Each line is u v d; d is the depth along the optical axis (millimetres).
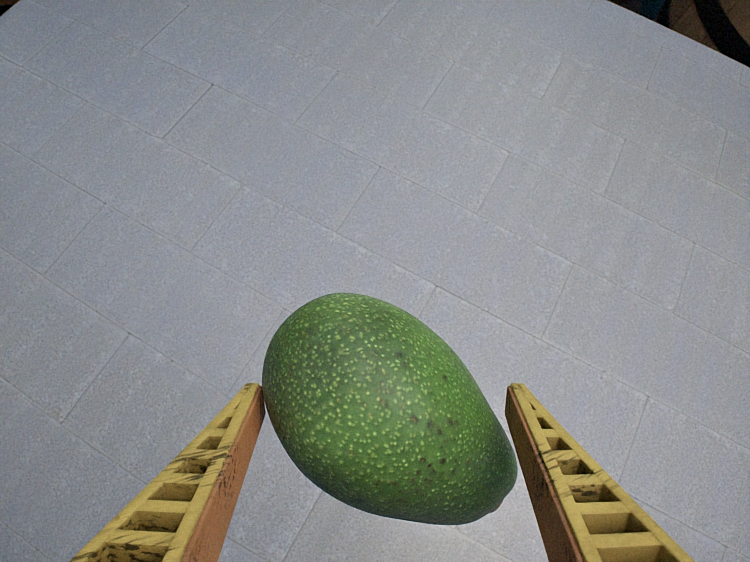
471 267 535
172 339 486
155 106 595
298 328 141
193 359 479
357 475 131
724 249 564
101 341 480
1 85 597
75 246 517
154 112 591
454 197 568
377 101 616
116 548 97
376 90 623
